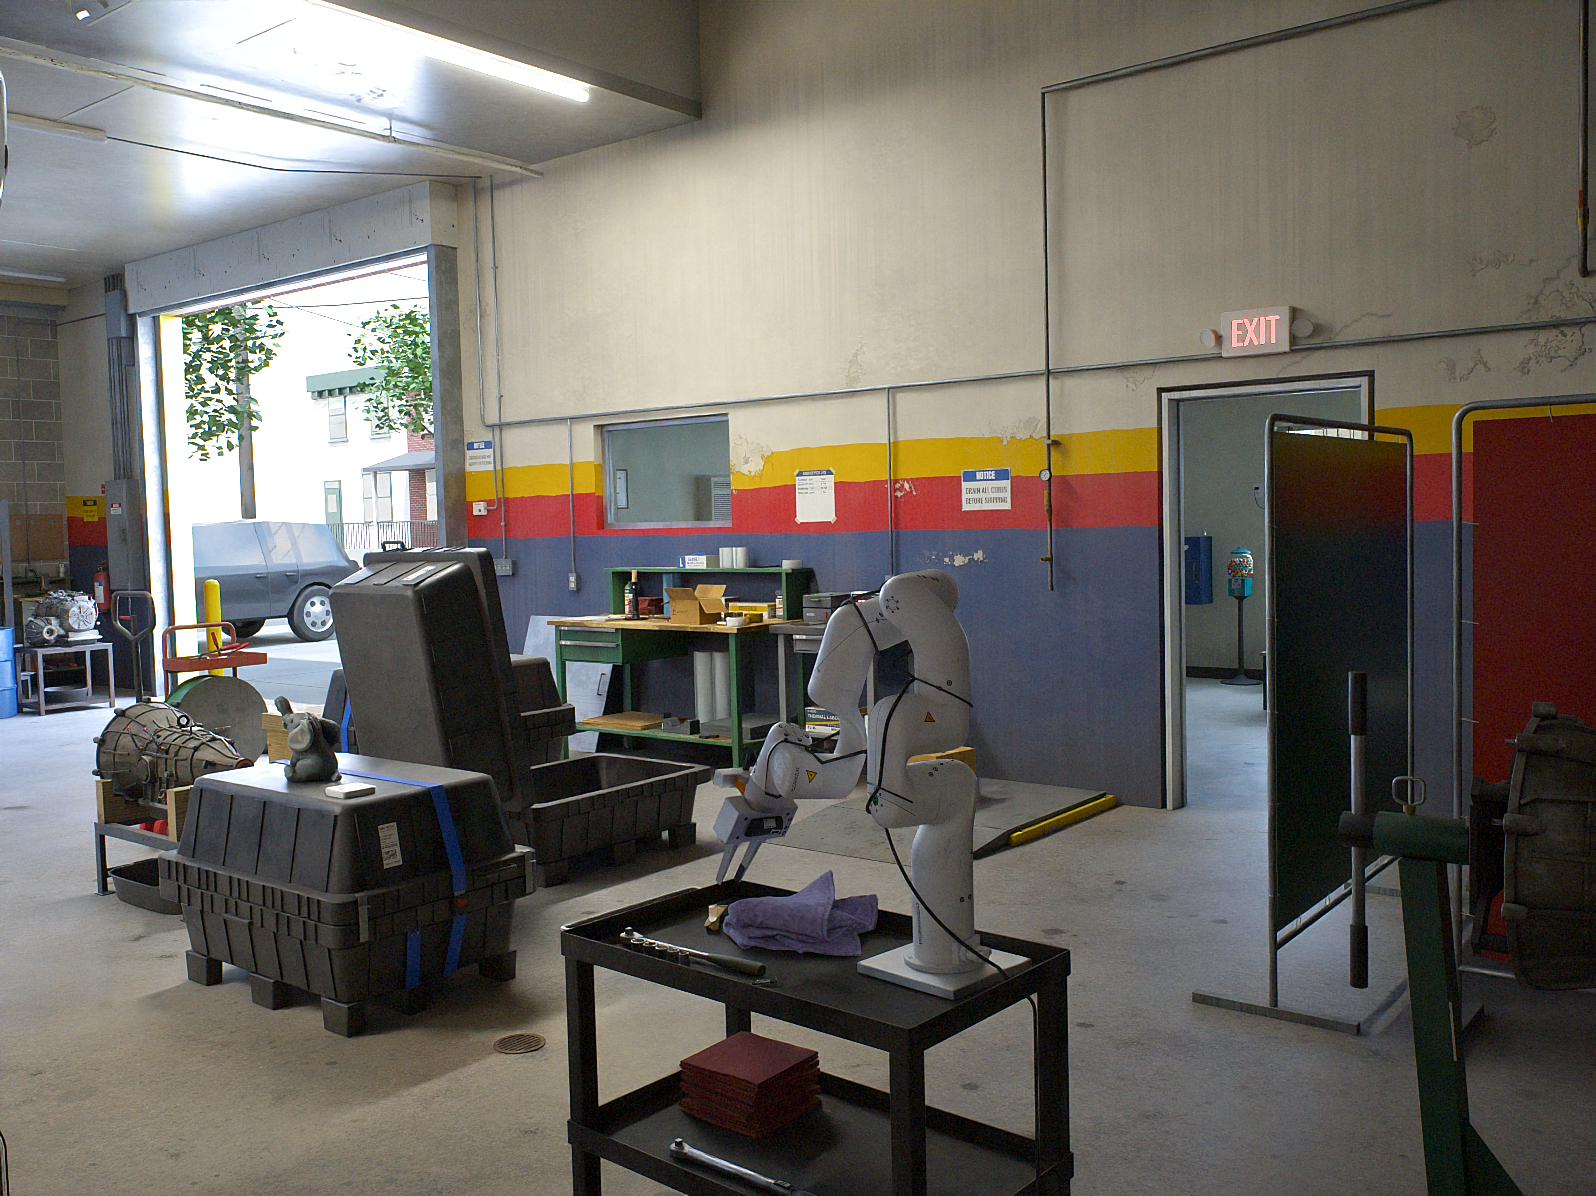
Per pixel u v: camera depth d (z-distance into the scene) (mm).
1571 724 2201
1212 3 6472
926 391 7574
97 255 12100
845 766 2257
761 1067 2358
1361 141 6098
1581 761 2113
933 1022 1857
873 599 2241
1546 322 5655
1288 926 4902
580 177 9150
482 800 4443
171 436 12748
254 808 4333
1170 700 6801
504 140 8817
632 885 5686
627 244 8918
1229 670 11928
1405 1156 3158
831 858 6048
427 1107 3564
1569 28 5579
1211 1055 3768
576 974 2275
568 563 9440
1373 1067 3660
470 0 7076
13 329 13612
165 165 9203
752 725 7913
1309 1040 3855
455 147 8950
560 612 9519
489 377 9839
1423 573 6042
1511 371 5781
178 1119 3530
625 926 2398
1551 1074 3586
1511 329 5742
